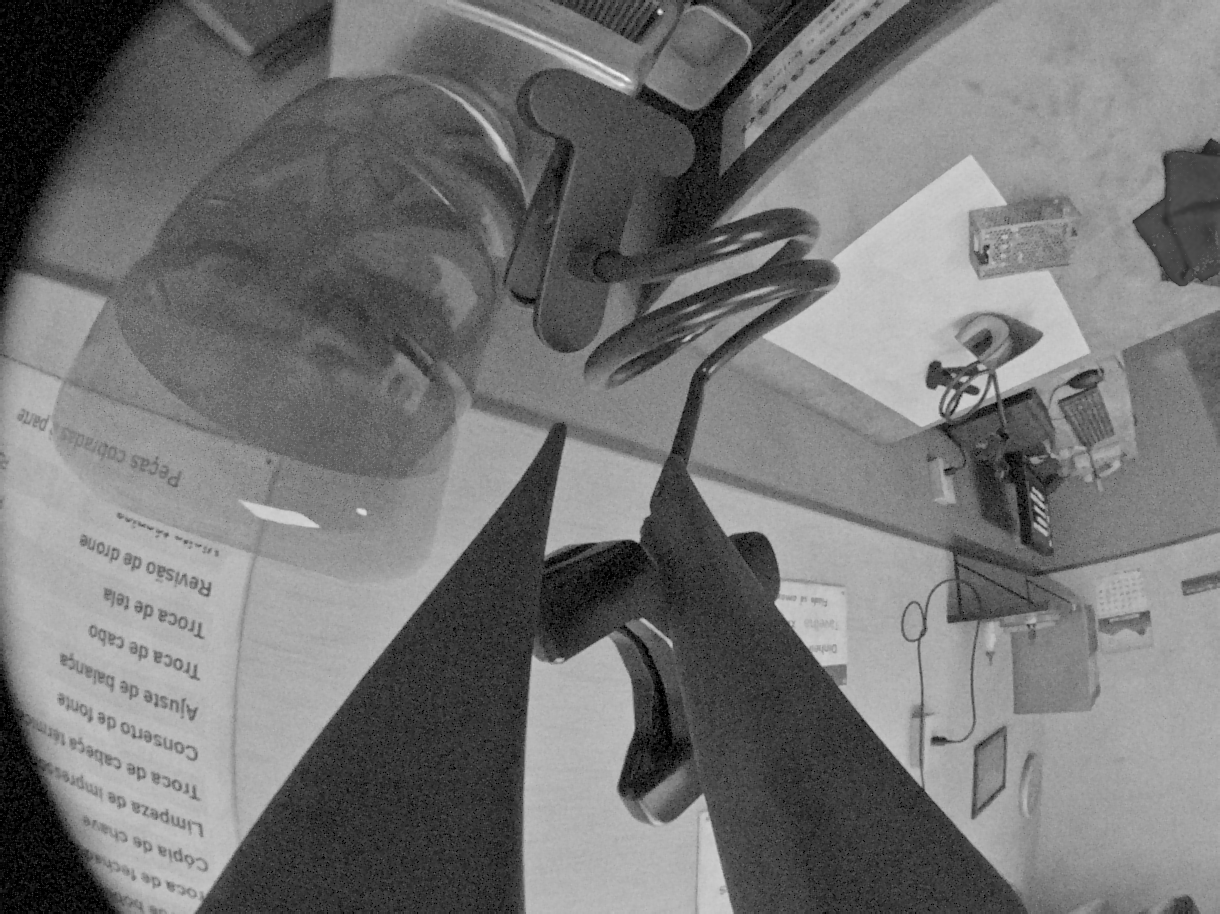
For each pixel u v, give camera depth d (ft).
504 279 0.504
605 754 1.358
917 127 1.003
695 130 2.798
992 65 0.745
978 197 1.198
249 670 0.724
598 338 1.860
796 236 0.322
